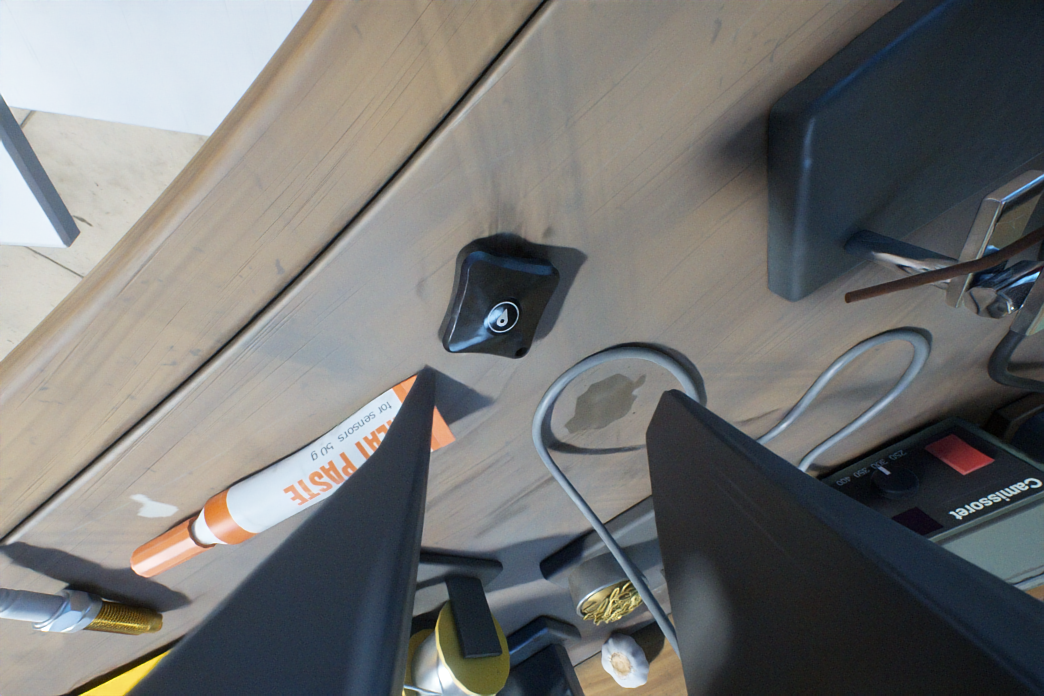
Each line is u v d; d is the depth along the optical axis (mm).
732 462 69
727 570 70
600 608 308
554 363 187
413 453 55
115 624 197
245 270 125
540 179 133
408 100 111
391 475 50
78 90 716
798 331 225
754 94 138
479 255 132
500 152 124
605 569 307
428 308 149
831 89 131
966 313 259
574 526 305
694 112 135
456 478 223
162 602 214
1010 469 310
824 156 142
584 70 119
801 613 58
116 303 122
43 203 140
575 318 173
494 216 135
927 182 162
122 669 241
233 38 720
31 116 735
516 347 160
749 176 156
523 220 139
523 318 151
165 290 123
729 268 182
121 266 118
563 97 121
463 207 131
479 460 218
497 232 139
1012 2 129
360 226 126
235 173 110
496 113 118
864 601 52
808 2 127
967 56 135
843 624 54
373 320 146
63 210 148
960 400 337
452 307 144
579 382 201
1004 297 134
